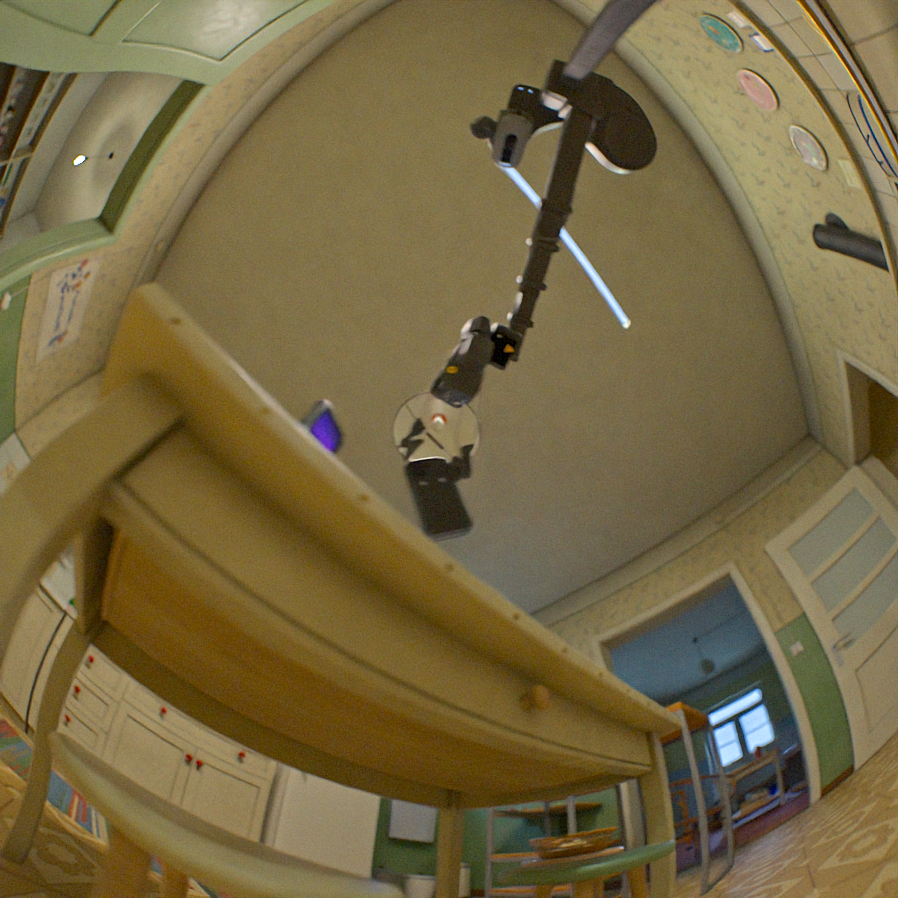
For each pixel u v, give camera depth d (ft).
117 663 1.418
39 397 4.497
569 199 1.828
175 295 6.780
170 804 0.539
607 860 0.922
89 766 0.231
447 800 2.554
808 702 3.932
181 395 0.851
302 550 1.017
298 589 0.925
